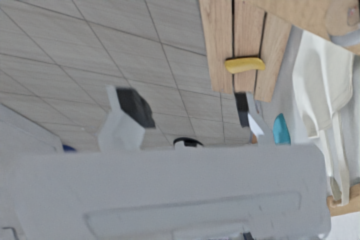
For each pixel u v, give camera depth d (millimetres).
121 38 837
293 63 645
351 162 464
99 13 740
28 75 931
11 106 1089
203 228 94
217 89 769
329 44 356
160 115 1361
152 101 1221
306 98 472
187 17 800
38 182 85
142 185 97
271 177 115
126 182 95
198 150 103
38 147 1228
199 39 894
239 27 553
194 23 826
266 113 1058
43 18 727
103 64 937
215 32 556
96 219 94
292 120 745
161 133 1578
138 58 935
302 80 472
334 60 358
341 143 410
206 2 483
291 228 122
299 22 206
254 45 614
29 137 1181
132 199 96
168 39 872
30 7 691
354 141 440
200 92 1211
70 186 89
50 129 1322
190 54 958
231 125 1624
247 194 112
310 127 526
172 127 1521
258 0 181
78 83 1015
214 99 1291
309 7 193
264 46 622
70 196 89
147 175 97
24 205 82
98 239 93
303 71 461
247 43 603
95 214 94
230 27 549
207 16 513
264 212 118
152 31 830
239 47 612
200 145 1849
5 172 1009
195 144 1743
